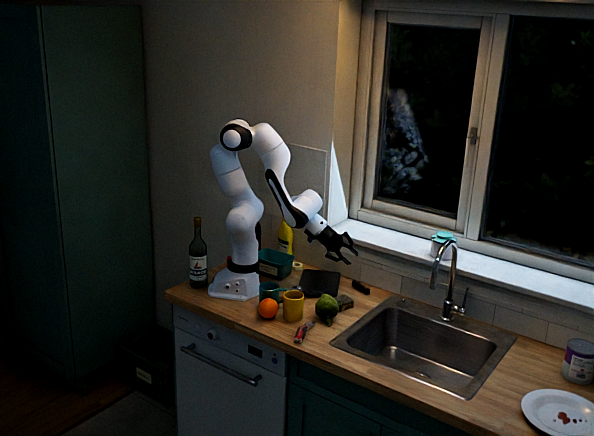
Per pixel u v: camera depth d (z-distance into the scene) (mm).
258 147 2403
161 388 3334
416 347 2523
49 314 3277
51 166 2908
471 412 1927
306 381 2304
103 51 2997
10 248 3347
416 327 2506
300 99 2715
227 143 2346
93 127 3047
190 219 3327
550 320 2294
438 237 2513
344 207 2890
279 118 2808
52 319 3272
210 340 2543
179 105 3162
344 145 2764
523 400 1957
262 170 2932
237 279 2552
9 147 3098
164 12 3062
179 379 2740
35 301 3331
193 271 2621
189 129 3162
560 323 2274
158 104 3251
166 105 3217
